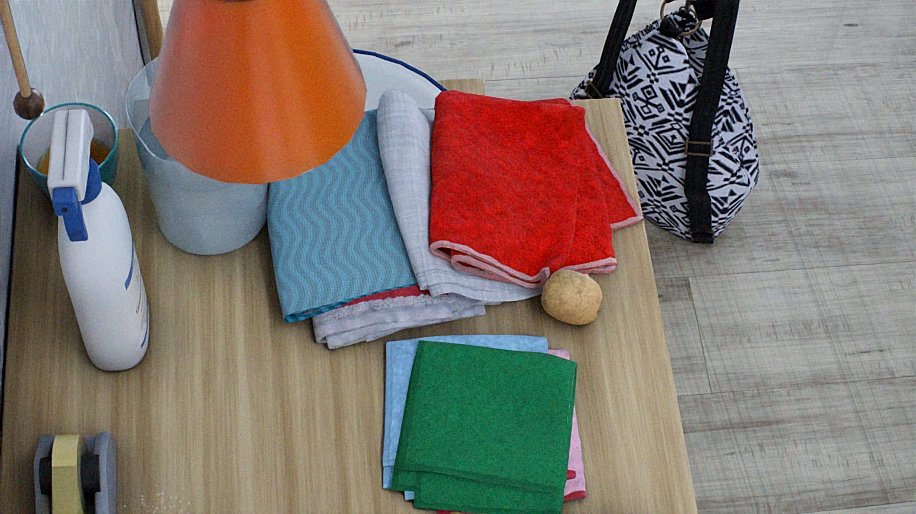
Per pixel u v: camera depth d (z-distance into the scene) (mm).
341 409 1330
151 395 1334
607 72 2359
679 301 2472
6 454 1299
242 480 1291
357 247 1373
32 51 1539
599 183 1443
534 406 1311
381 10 2800
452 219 1361
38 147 1430
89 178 1189
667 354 1364
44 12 1615
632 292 1398
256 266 1407
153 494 1282
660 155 2399
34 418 1319
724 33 2202
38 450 1252
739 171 2397
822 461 2320
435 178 1390
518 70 2727
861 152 2642
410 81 2162
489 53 2747
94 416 1321
